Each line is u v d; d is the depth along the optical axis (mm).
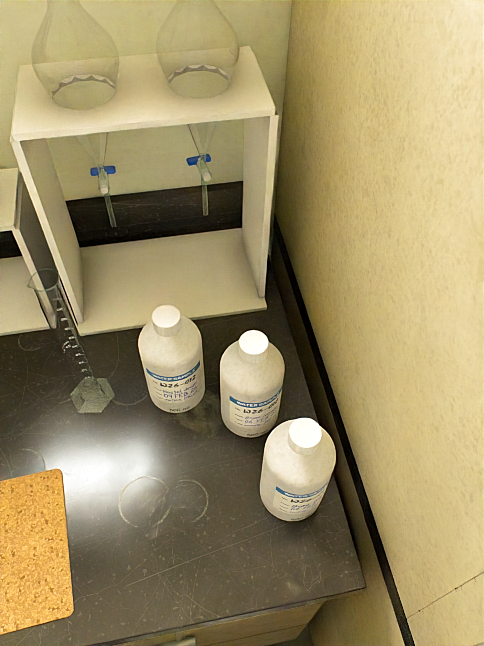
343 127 602
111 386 797
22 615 617
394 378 561
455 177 394
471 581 456
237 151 904
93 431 755
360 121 552
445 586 508
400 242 501
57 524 677
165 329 648
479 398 404
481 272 379
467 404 423
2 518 680
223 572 651
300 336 953
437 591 528
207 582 644
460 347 421
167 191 929
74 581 641
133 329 857
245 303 882
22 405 776
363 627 813
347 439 759
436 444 486
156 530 678
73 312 875
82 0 678
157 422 765
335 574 652
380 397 609
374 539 701
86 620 617
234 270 923
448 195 407
